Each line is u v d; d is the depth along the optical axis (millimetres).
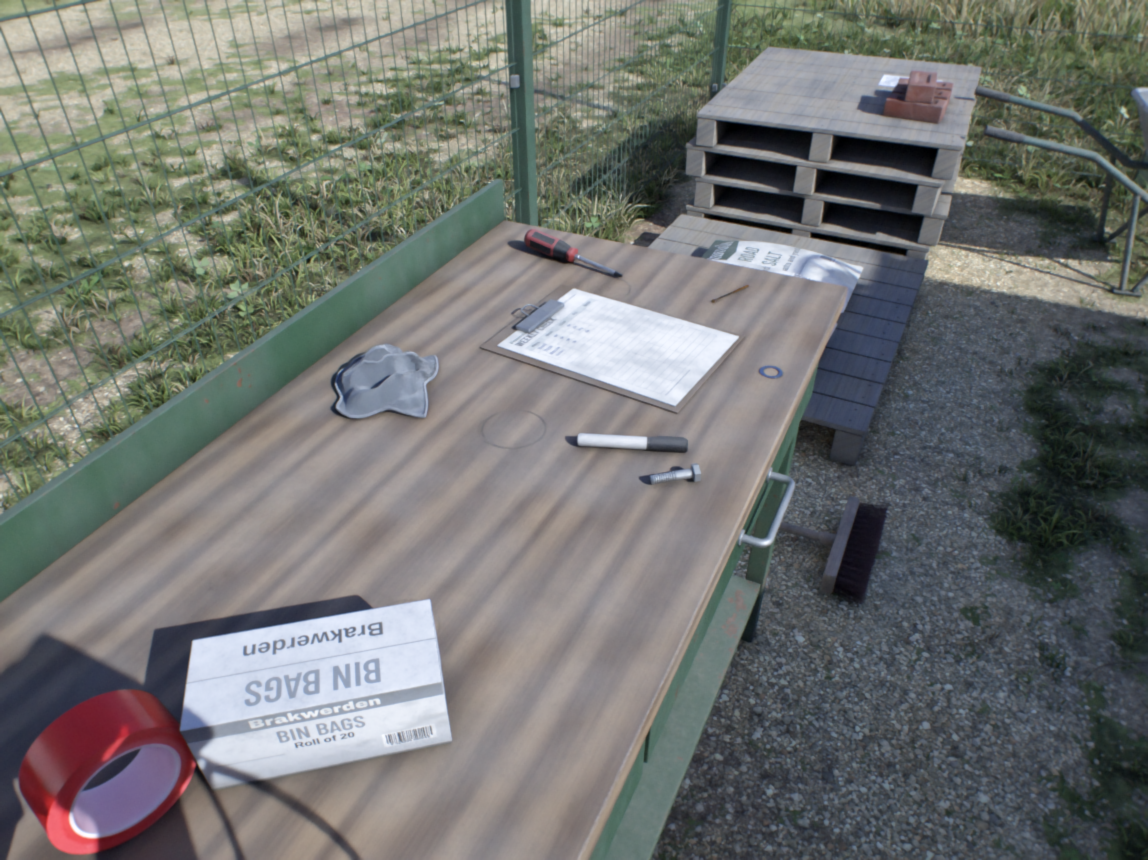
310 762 689
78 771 586
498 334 1249
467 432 1065
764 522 1664
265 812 671
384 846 648
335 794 682
